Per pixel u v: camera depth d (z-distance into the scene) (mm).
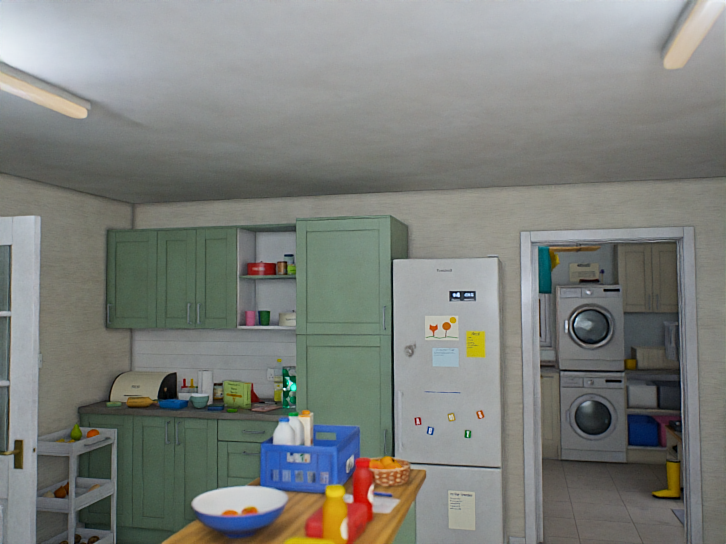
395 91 2288
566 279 7024
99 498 3952
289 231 4637
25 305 2712
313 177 3911
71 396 4249
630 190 4104
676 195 4038
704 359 3962
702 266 3986
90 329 4447
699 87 2265
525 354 4205
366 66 2039
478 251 4318
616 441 6297
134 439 4218
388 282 3864
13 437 2700
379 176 3892
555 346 7023
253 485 2479
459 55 1951
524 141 3037
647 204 4077
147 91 2271
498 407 3586
